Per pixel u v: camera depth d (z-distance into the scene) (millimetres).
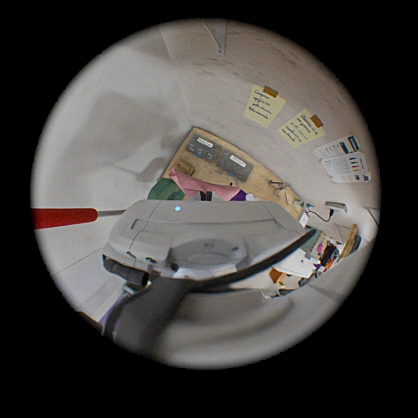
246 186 475
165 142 396
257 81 112
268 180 458
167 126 335
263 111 189
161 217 77
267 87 113
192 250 51
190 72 148
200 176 487
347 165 84
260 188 470
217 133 464
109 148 167
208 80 165
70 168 80
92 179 154
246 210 89
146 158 344
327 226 405
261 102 164
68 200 91
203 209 91
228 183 480
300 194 441
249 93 158
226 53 69
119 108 123
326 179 194
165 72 134
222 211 88
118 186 268
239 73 112
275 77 79
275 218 76
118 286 480
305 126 133
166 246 51
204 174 485
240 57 70
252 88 137
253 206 96
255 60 64
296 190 445
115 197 273
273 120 196
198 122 440
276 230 65
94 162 141
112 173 219
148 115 218
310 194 353
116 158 208
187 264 63
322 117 77
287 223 64
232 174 443
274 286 1283
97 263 507
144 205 92
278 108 148
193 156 483
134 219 70
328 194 228
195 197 129
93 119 83
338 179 140
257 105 181
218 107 271
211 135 469
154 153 374
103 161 168
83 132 78
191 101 291
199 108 321
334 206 209
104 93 65
